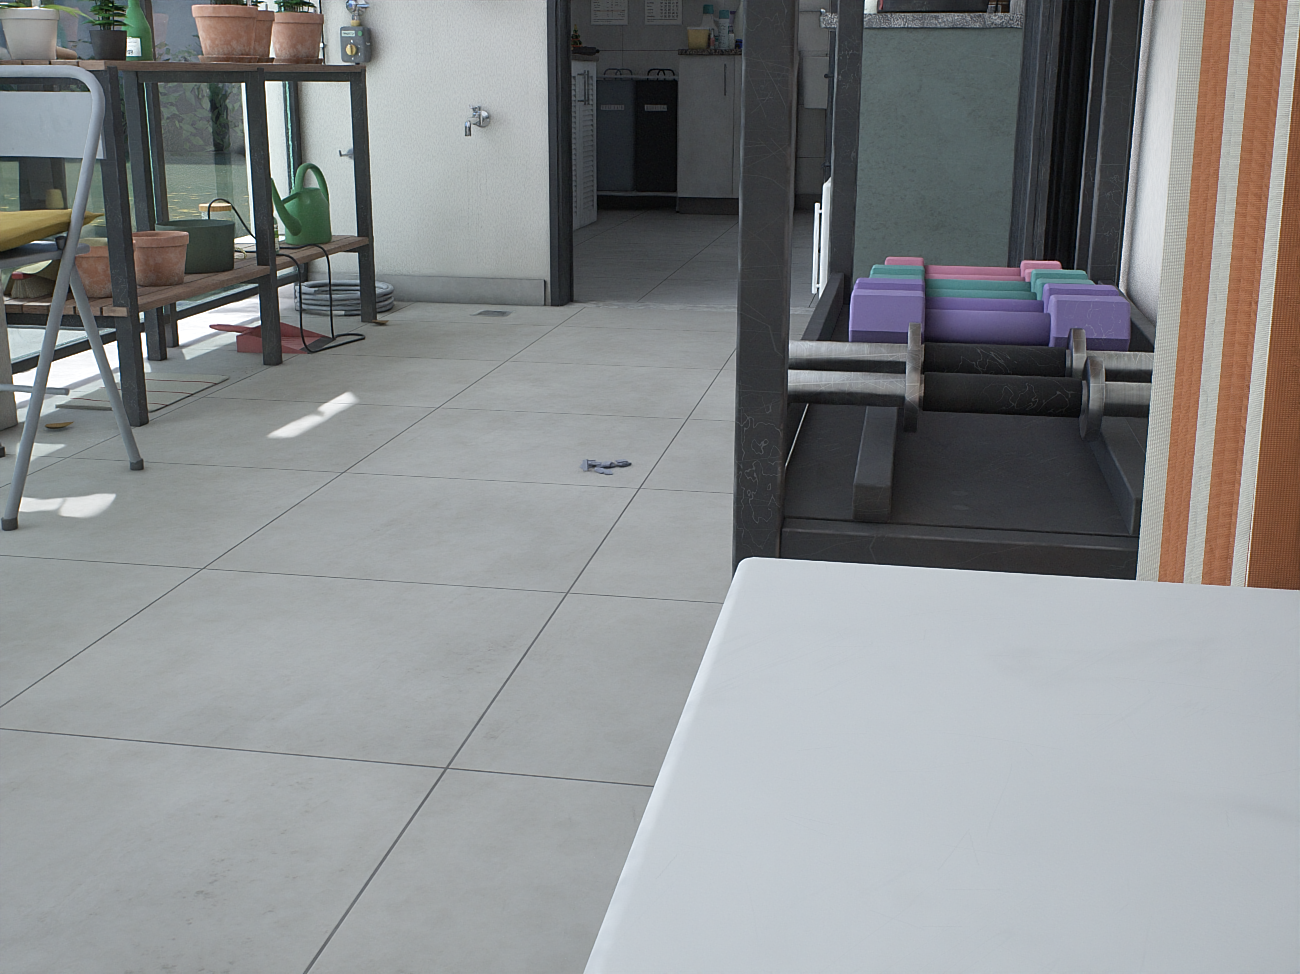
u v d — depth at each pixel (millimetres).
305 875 1456
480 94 4883
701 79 8073
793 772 367
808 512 948
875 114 3322
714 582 2301
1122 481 945
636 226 7662
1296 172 529
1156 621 470
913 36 3264
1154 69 1635
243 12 3870
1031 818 345
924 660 438
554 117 4848
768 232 867
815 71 7942
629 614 2163
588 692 1889
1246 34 633
